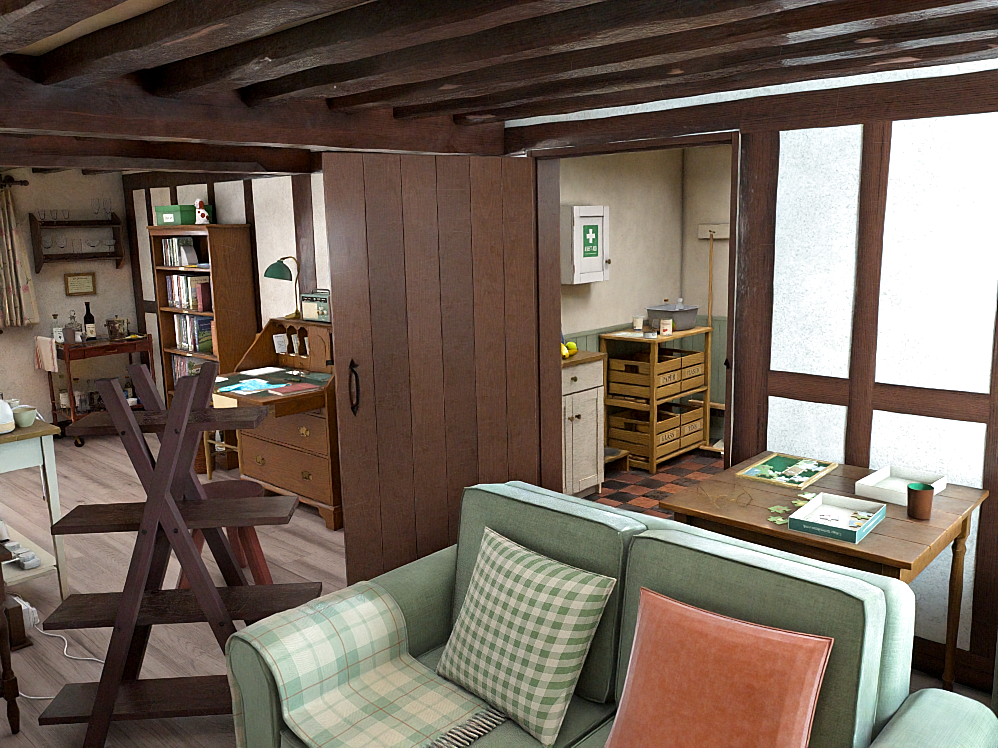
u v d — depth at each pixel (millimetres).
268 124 3068
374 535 3666
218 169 4666
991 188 2642
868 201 2896
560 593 2020
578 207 5008
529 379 4011
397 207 3513
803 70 2643
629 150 3557
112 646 2571
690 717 1700
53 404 6563
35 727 2795
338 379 3473
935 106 2711
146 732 2754
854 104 2880
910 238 2825
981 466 2778
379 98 3046
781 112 3056
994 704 2465
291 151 4954
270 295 5579
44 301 6496
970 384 2765
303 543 4351
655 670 1785
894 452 2964
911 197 2805
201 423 2515
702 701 1697
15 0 1680
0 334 6295
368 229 3455
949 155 2709
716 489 2800
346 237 3407
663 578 1934
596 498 4946
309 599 2709
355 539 3618
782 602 1746
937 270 2783
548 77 2562
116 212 6823
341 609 2207
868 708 1693
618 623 2054
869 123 2857
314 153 5012
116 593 2786
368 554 3663
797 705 1619
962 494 2698
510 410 3974
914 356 2871
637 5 1860
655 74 2621
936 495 2694
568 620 1989
